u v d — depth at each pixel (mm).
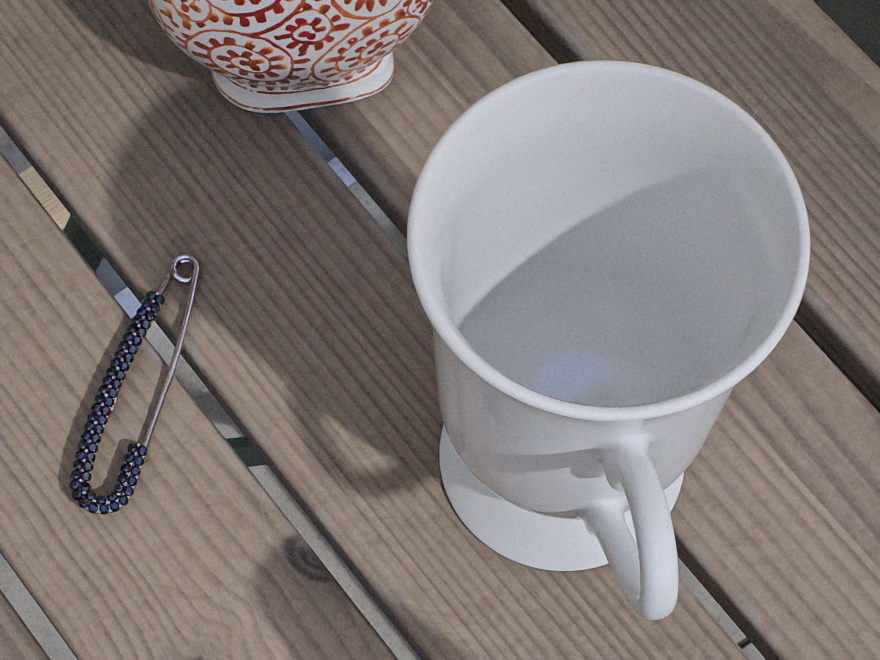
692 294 387
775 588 431
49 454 445
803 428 444
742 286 354
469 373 335
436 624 430
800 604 430
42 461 445
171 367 449
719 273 368
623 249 393
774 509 437
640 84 338
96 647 429
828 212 463
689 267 381
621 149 355
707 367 392
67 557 437
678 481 437
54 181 472
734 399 447
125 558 436
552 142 352
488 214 364
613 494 373
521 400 315
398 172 469
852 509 437
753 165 334
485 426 354
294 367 452
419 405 448
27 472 444
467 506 433
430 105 476
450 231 346
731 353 361
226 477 443
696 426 348
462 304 388
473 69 479
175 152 472
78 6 487
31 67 481
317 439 445
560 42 486
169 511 440
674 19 483
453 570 434
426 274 324
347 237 463
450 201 339
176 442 446
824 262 459
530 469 362
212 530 438
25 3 488
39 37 484
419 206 327
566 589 432
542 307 416
